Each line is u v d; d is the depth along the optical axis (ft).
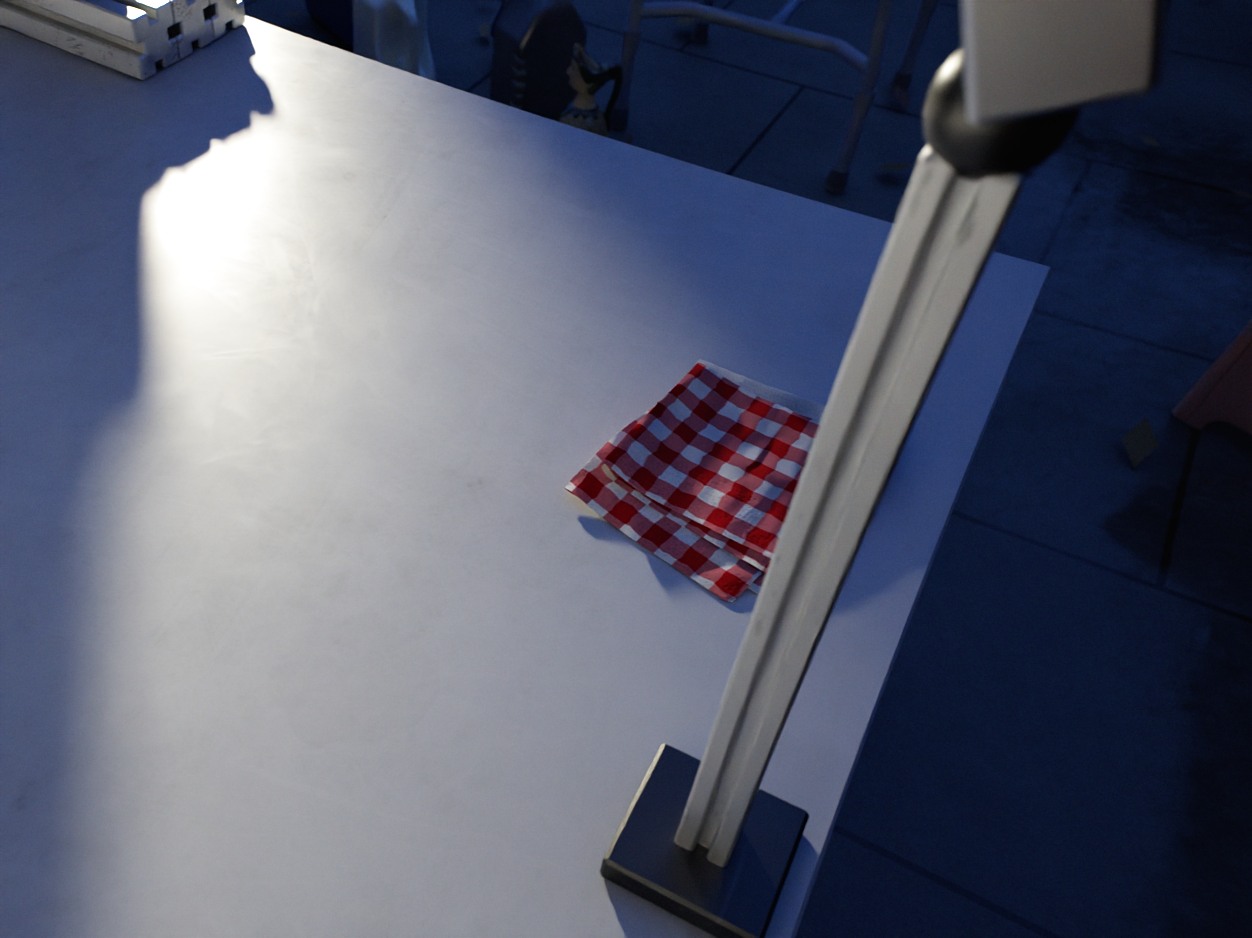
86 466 1.883
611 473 1.916
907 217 0.838
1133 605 5.391
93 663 1.618
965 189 0.824
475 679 1.641
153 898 1.392
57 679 1.596
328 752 1.542
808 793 1.553
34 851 1.425
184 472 1.889
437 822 1.482
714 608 1.766
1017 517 5.743
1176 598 5.440
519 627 1.712
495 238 2.438
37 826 1.447
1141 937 4.286
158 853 1.431
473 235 2.439
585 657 1.682
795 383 2.165
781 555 1.079
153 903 1.388
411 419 2.021
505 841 1.470
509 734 1.581
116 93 2.722
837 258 2.467
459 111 2.802
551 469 1.957
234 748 1.538
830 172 7.810
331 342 2.155
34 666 1.608
